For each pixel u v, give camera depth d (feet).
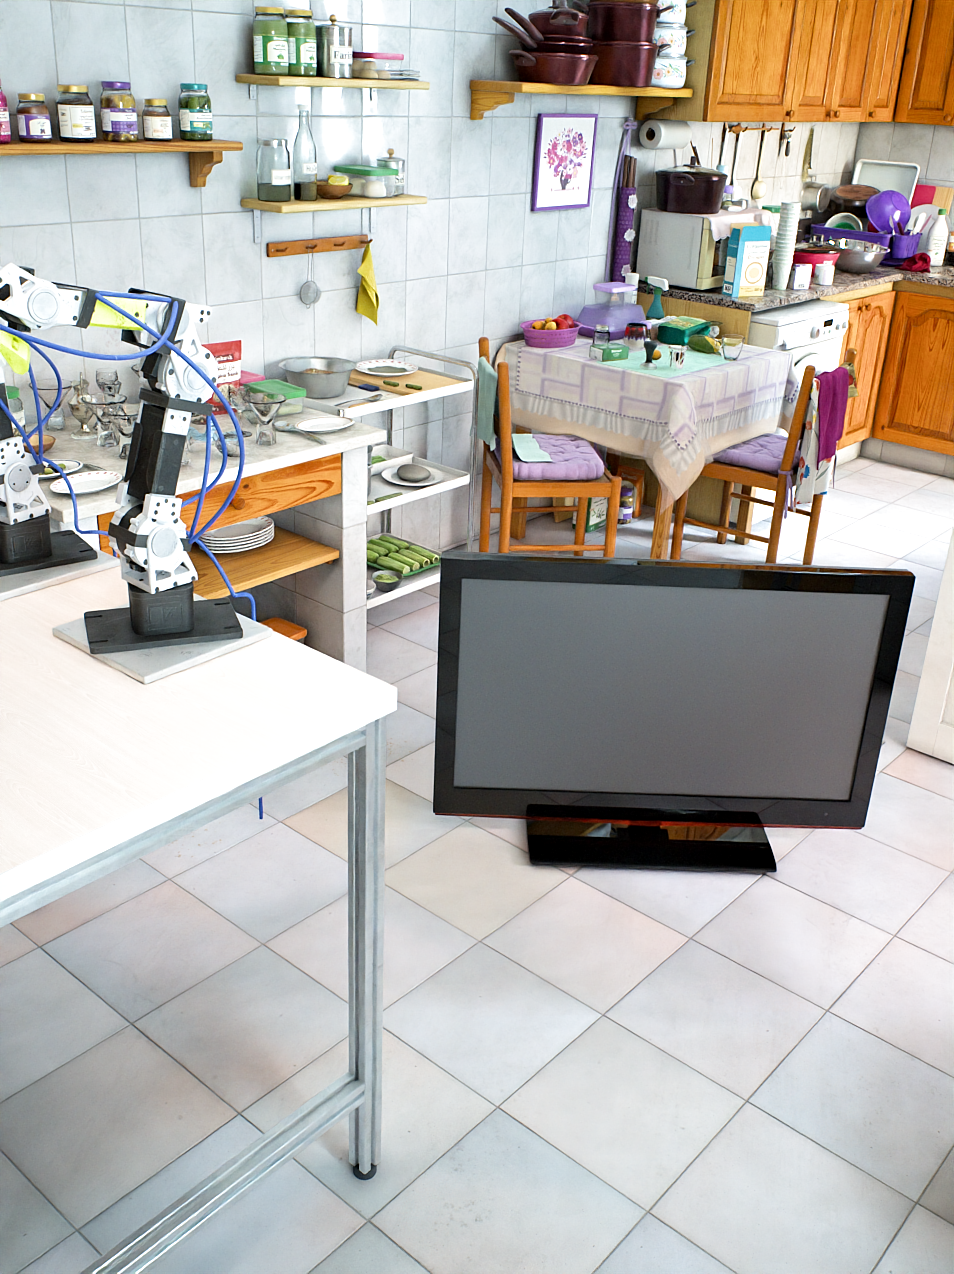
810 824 9.527
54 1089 7.056
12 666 5.448
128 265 10.602
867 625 8.844
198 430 10.374
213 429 10.125
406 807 9.891
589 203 15.144
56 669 5.441
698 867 9.211
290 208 10.997
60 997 7.741
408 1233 6.292
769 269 17.496
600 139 15.011
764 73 15.596
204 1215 5.592
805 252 17.118
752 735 9.219
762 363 14.374
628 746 9.252
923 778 10.668
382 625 13.063
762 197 18.114
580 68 12.910
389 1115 6.991
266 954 8.198
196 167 10.687
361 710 5.277
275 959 8.156
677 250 15.703
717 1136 6.960
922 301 18.229
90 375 10.647
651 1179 6.668
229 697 5.276
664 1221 6.428
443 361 12.734
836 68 16.939
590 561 8.642
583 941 8.466
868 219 19.762
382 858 5.781
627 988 8.050
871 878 9.289
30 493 6.290
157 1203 6.389
